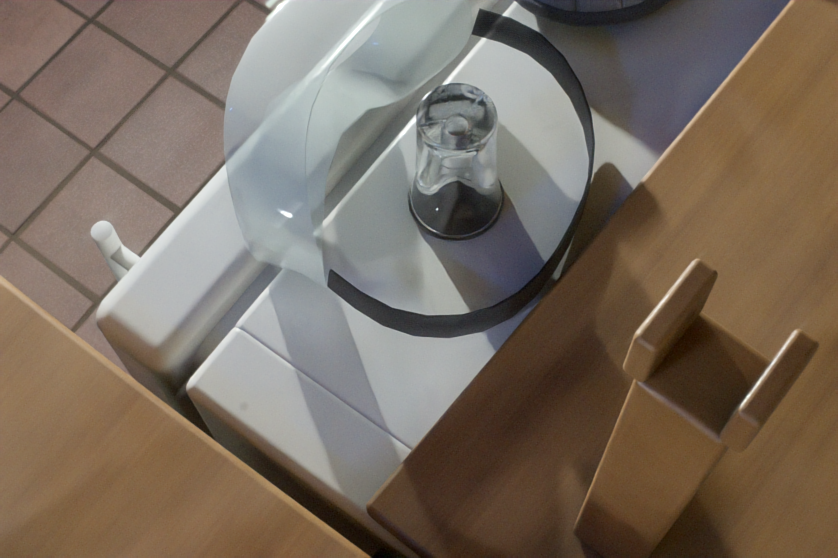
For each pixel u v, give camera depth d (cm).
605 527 45.6
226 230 58.1
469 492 50.7
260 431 53.5
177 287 56.9
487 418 52.0
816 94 58.5
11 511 49.1
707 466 34.1
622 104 60.1
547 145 59.2
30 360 51.9
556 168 58.6
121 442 50.2
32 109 162.0
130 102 161.8
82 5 168.9
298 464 52.9
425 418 53.6
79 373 51.6
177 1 168.8
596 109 60.0
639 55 61.3
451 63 63.2
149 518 48.9
